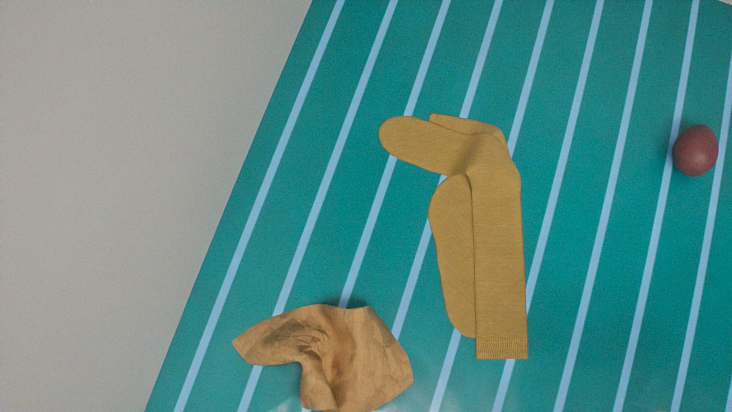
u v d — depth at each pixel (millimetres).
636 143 837
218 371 740
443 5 889
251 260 779
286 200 802
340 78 852
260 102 801
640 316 771
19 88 329
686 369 754
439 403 737
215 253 780
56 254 424
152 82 487
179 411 726
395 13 883
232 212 796
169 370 739
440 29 878
